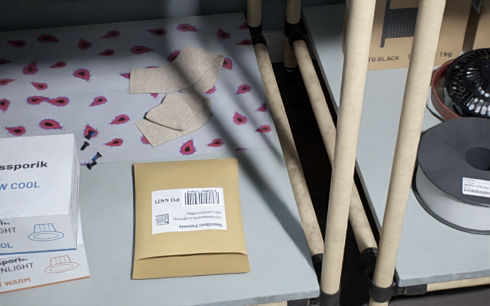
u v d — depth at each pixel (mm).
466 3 1563
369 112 1552
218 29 1733
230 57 1666
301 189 1440
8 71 1630
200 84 1598
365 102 1572
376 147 1485
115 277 1276
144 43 1697
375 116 1544
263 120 1533
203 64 1635
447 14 1574
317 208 1600
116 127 1516
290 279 1275
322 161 1692
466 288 1468
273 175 1433
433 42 994
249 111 1550
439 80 1620
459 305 1442
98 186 1412
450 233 1343
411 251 1316
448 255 1311
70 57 1663
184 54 1655
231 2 1812
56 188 1197
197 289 1261
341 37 1718
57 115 1539
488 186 1323
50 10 1759
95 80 1609
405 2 1545
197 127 1513
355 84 1018
